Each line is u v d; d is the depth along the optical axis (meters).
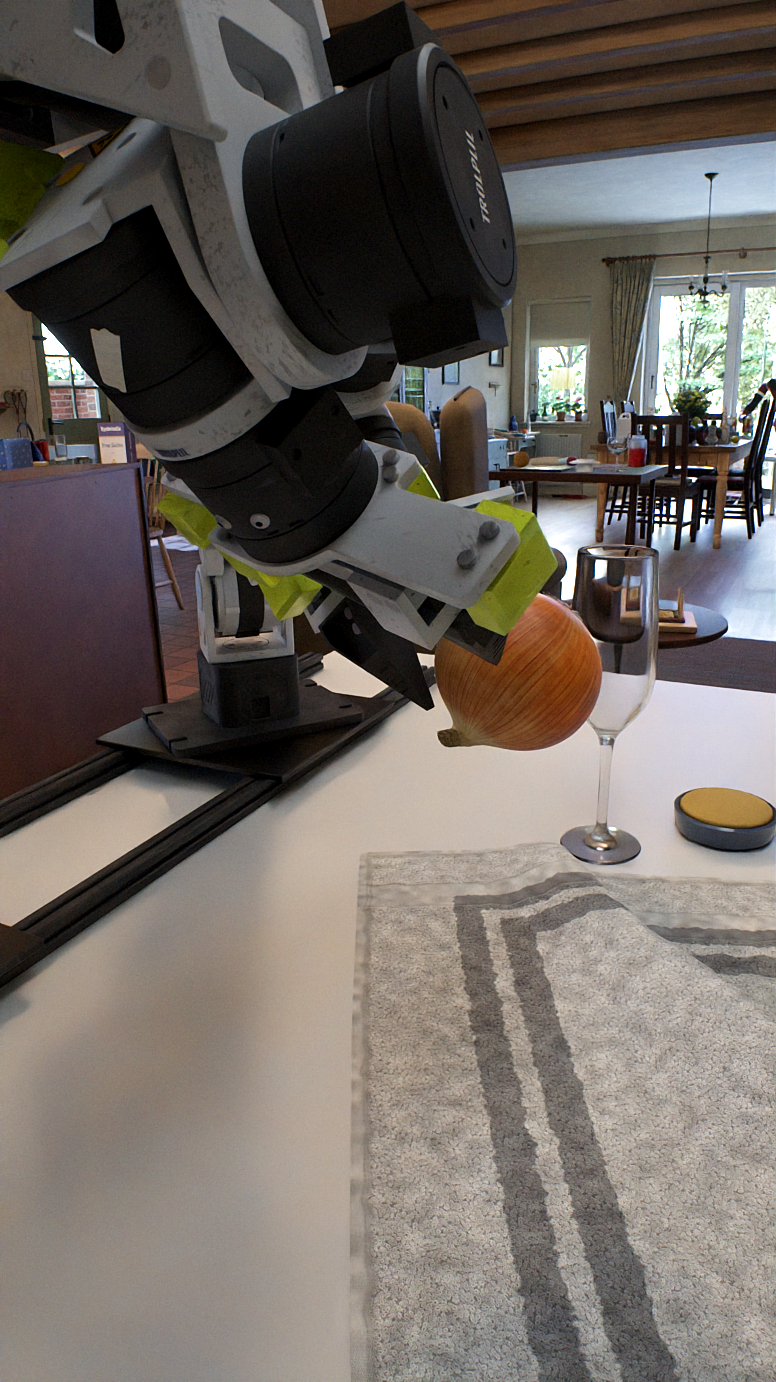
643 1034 0.419
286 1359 0.280
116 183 0.186
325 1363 0.279
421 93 0.164
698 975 0.431
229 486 0.247
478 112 0.197
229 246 0.182
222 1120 0.385
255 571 0.295
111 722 2.483
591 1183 0.343
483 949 0.500
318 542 0.268
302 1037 0.437
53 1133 0.377
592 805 0.688
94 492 2.349
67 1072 0.414
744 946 0.495
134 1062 0.421
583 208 8.428
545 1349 0.278
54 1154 0.366
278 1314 0.296
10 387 7.243
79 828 0.667
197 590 0.767
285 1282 0.308
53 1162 0.361
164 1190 0.348
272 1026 0.446
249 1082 0.407
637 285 9.343
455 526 0.248
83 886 0.544
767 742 0.807
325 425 0.237
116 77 0.172
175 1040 0.436
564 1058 0.413
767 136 4.277
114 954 0.508
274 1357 0.281
